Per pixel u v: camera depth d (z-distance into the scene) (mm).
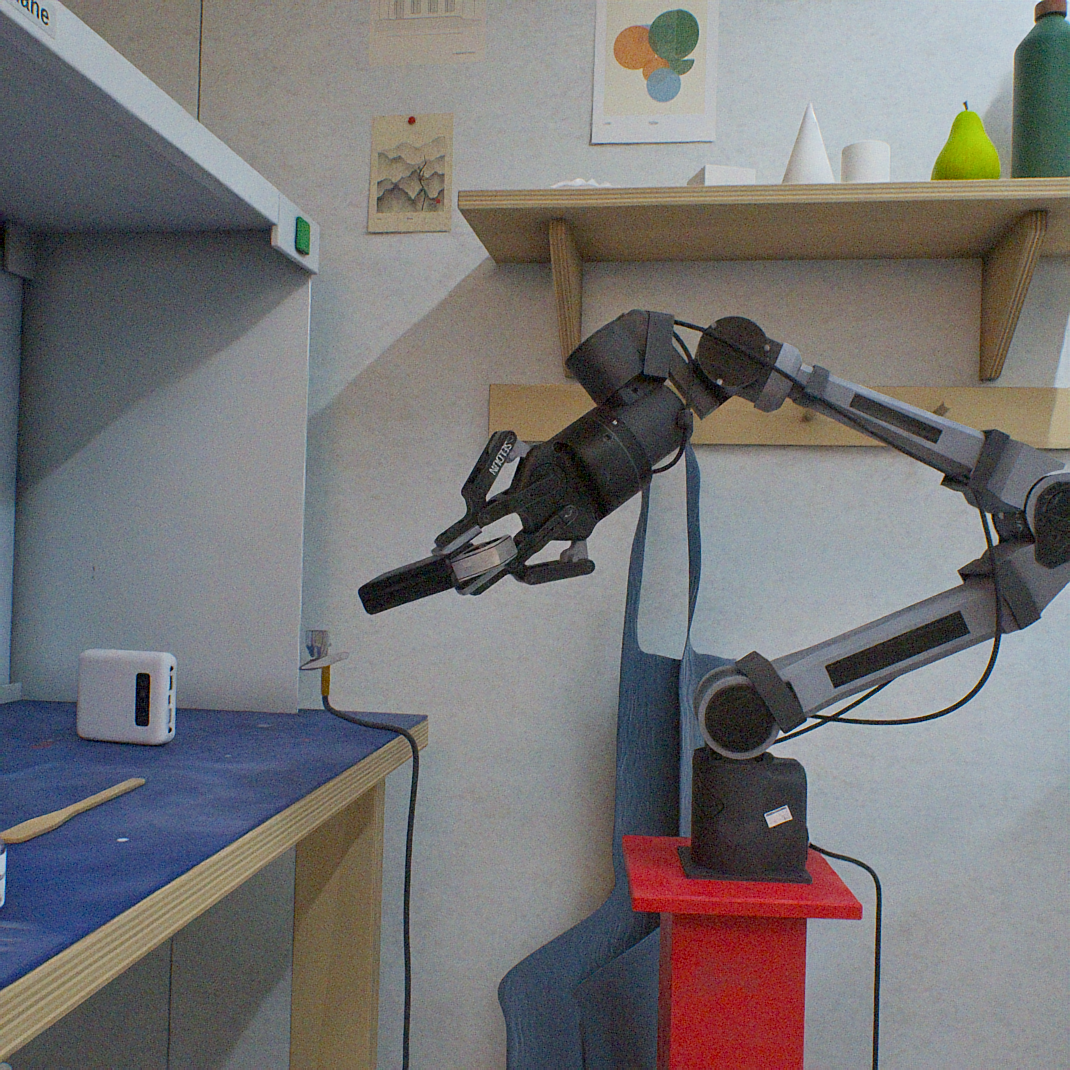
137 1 1415
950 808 1251
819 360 1281
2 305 1215
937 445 830
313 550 1368
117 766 911
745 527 1290
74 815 751
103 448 1244
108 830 715
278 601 1210
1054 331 1243
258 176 1044
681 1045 810
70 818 742
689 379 845
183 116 891
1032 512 804
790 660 849
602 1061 1220
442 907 1336
